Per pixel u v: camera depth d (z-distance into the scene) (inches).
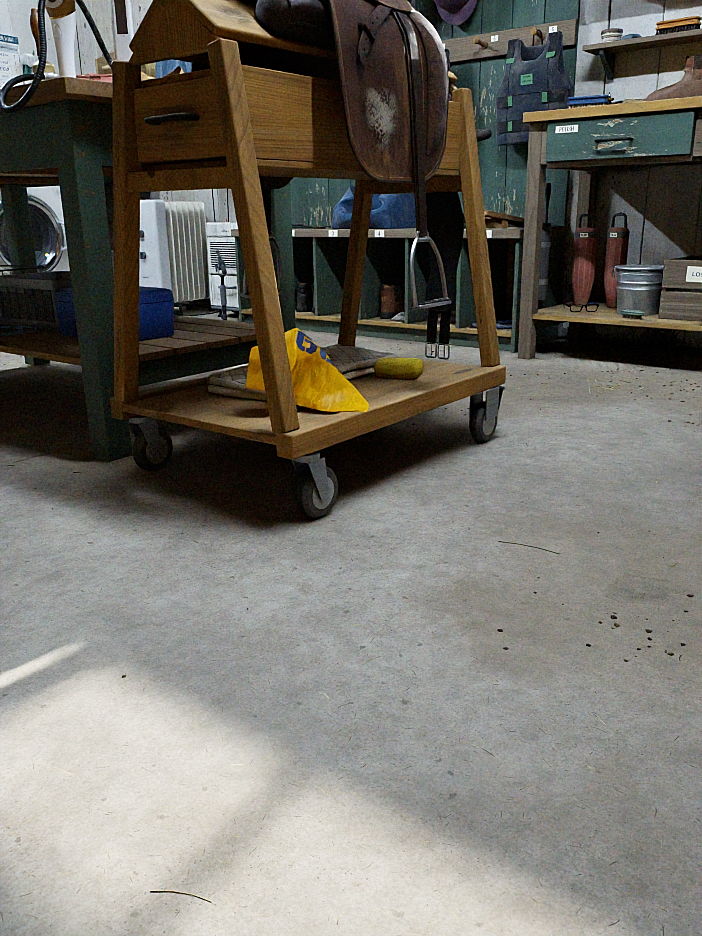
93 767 32.53
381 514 59.11
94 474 69.33
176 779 31.76
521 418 85.46
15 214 113.86
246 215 51.36
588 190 124.71
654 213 121.77
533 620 43.55
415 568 50.10
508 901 25.91
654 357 118.66
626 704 36.06
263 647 41.29
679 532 54.95
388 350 128.36
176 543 54.51
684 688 37.19
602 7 119.00
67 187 66.12
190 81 52.67
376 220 134.73
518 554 51.88
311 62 66.63
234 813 29.91
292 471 69.25
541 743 33.53
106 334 69.96
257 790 31.08
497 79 130.97
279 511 60.03
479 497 62.25
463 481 65.98
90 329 69.18
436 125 63.71
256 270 52.04
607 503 60.55
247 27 52.37
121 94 55.80
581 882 26.59
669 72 115.63
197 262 176.23
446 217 76.70
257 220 51.77
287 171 60.75
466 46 132.01
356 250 82.21
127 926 25.23
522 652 40.43
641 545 52.95
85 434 82.05
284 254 85.51
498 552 52.24
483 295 74.49
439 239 77.81
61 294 83.13
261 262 52.12
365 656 40.30
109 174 83.98
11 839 28.84
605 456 71.96
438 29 135.10
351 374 71.88
